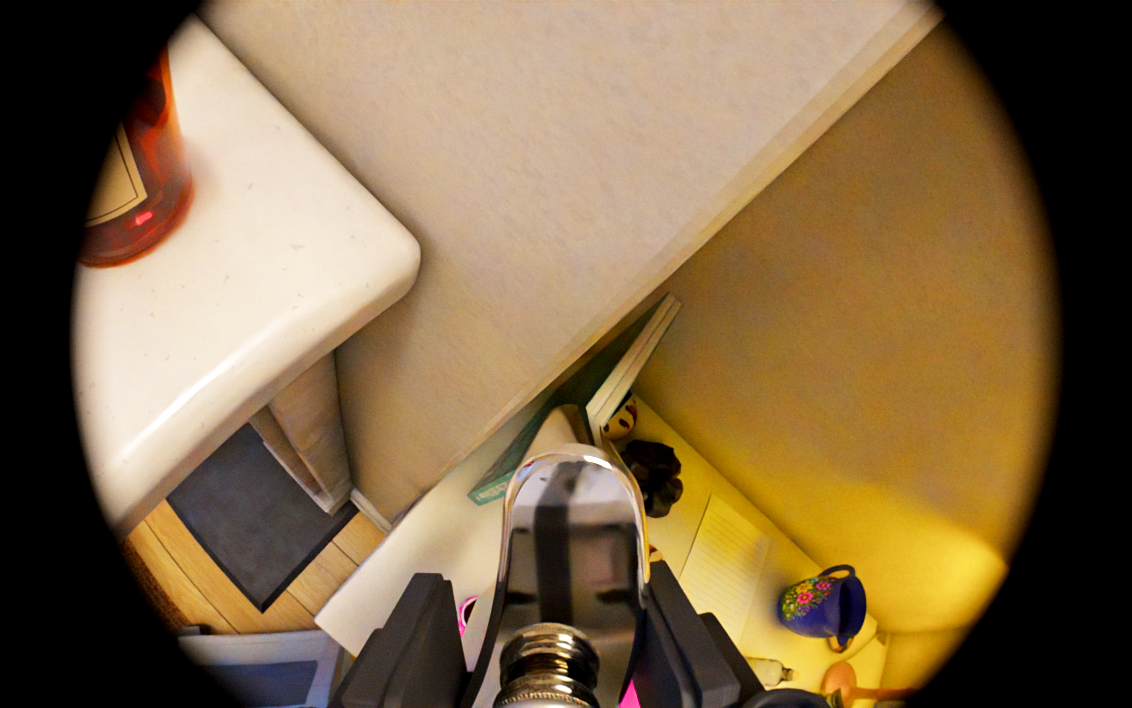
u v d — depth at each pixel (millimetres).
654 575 71
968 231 255
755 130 73
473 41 92
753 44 63
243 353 101
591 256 116
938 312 307
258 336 105
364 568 362
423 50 101
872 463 444
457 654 70
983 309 276
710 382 523
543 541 62
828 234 337
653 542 516
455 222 138
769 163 76
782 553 600
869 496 475
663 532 529
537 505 63
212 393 93
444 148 120
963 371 317
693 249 101
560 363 155
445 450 295
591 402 279
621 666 60
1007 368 283
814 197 325
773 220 360
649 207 97
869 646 588
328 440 471
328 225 130
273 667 579
